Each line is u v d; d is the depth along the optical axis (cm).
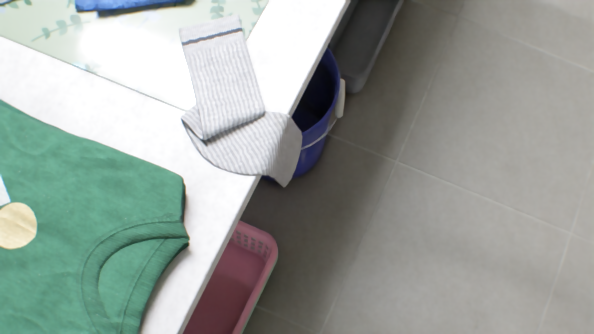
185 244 89.6
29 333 82.5
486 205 175.1
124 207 88.3
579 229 172.4
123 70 98.6
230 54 98.7
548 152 179.8
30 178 89.5
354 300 167.4
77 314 83.5
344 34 192.5
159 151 94.4
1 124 92.1
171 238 87.7
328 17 101.3
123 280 85.6
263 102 95.6
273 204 176.2
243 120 94.2
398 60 189.9
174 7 102.2
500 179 177.5
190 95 97.0
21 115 92.5
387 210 175.1
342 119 184.0
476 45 191.3
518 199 175.5
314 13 101.6
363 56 190.0
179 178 89.1
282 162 98.7
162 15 101.7
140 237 87.1
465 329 164.3
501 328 164.2
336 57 190.0
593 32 192.6
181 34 100.1
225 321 163.0
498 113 183.9
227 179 92.8
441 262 170.2
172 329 86.0
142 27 101.1
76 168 89.9
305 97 181.2
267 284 169.1
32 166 90.0
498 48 190.9
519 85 186.8
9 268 85.3
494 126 182.6
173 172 89.4
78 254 86.0
